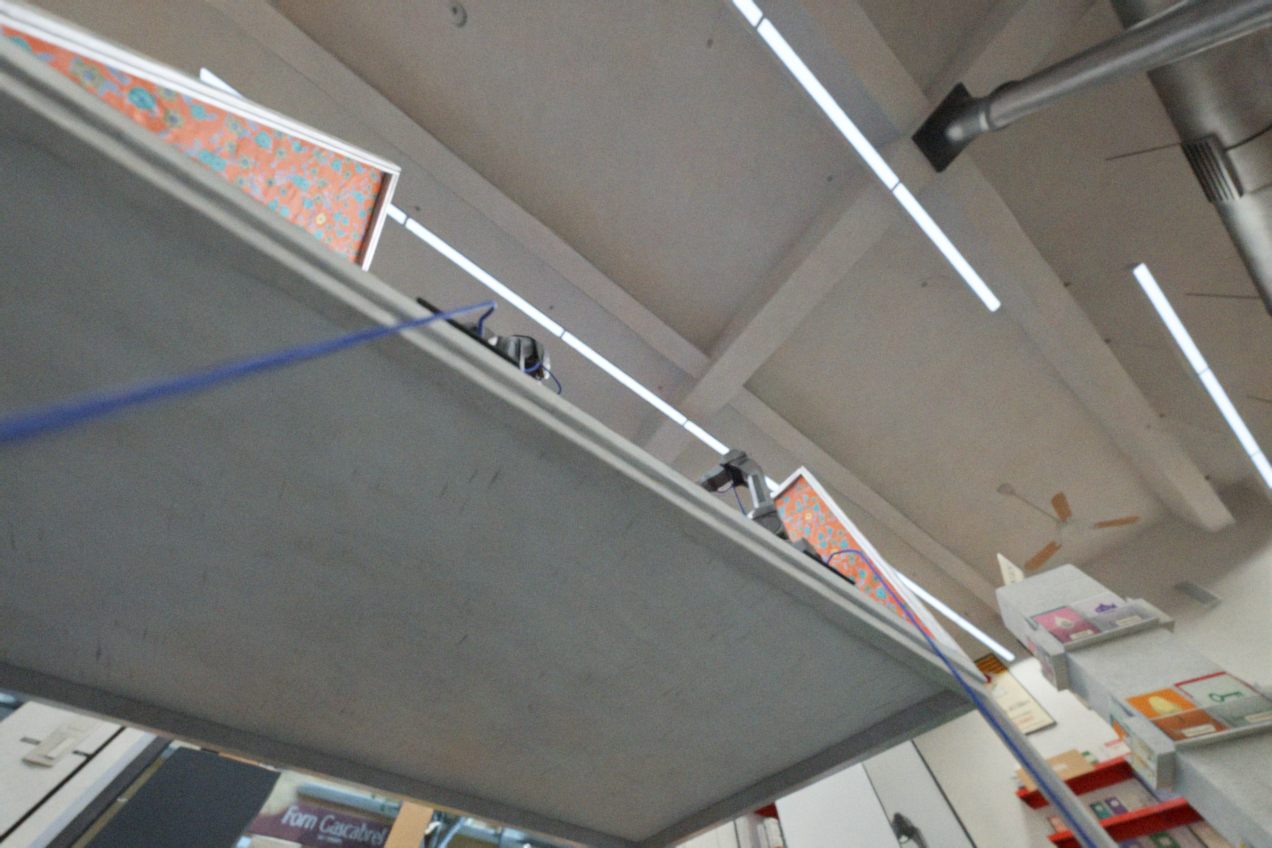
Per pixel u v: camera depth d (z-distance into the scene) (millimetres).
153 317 360
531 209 2562
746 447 3435
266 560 514
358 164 806
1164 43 1156
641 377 3126
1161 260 2672
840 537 1032
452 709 693
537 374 825
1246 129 1795
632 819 931
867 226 2246
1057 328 2634
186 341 371
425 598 548
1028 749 536
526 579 527
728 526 468
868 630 526
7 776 1070
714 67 2211
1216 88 1738
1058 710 3697
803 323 2904
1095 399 3004
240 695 678
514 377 391
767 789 803
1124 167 2418
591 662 619
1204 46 1108
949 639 695
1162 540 3742
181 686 666
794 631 576
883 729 690
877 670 622
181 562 518
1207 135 1866
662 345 2718
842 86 2139
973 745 4043
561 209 2560
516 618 568
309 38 1967
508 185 2498
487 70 2227
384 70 2231
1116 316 2857
